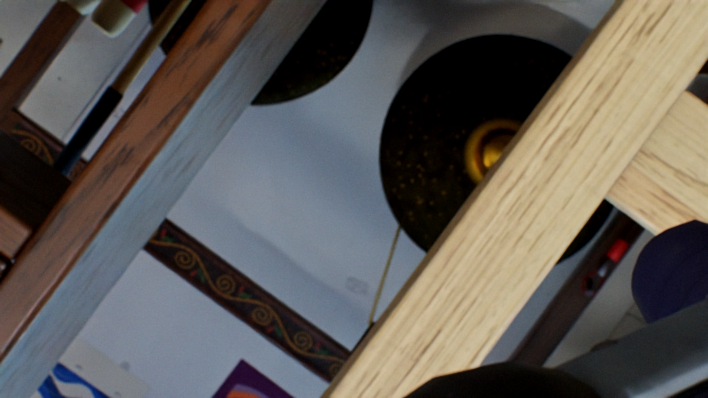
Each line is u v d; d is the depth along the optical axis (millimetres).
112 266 758
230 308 2806
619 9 490
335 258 3163
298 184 3161
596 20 3161
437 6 3159
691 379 105
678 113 499
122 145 615
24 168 757
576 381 104
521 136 495
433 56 2779
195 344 3163
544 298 3166
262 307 2808
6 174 699
